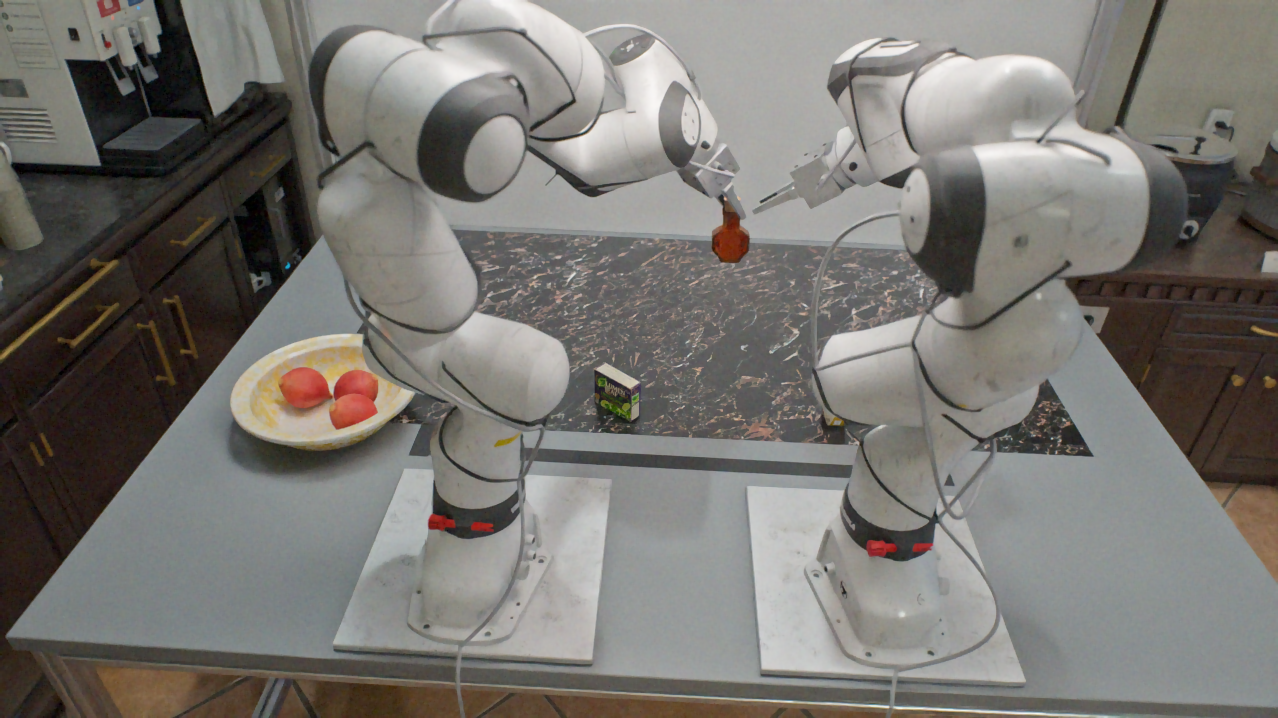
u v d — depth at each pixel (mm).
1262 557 2437
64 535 1837
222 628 1067
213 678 2020
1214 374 2411
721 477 1329
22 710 1734
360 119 702
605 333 1663
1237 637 1097
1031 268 654
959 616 1102
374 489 1285
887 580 1037
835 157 1151
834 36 1757
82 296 1854
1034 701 1024
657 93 1027
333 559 1168
